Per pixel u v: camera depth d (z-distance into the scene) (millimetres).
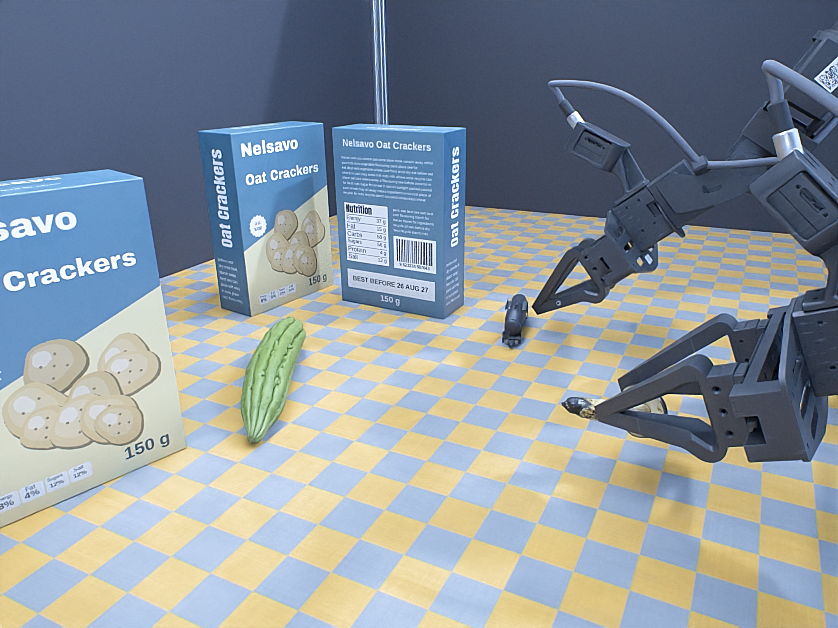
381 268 703
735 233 1001
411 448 460
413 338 642
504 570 350
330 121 1102
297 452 457
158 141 796
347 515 393
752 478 423
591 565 353
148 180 792
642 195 561
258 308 705
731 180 518
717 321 400
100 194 381
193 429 488
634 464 439
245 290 691
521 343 627
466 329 661
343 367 583
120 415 423
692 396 525
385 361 593
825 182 308
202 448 464
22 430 383
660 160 1040
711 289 764
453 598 332
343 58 1108
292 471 436
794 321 335
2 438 376
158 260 823
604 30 1016
